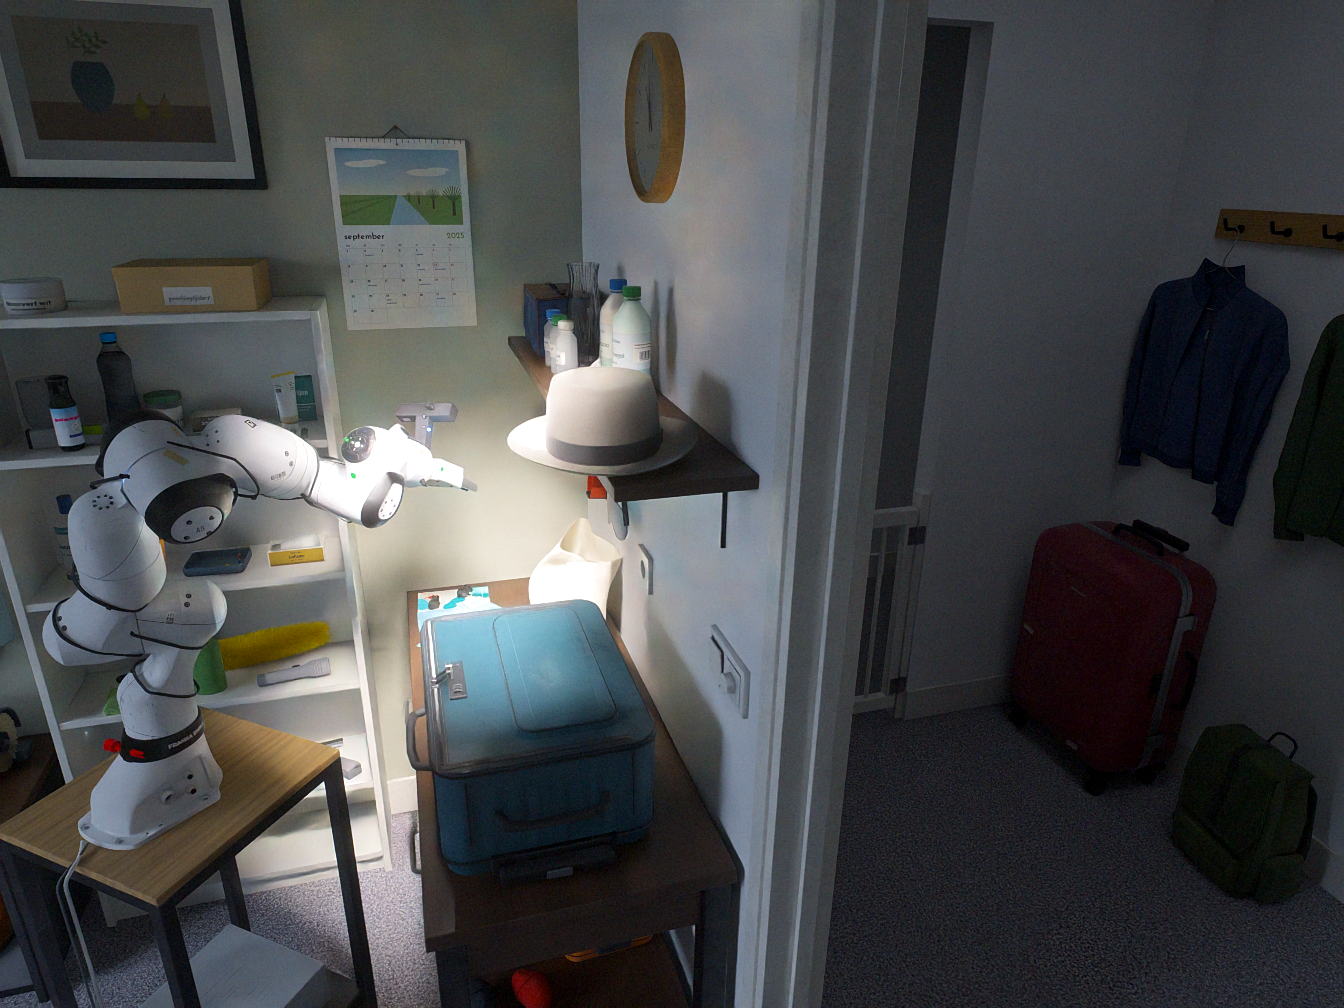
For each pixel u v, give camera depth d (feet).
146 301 5.701
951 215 8.208
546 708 4.592
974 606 9.671
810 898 4.266
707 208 4.201
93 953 6.873
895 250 3.219
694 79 4.206
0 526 5.828
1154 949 7.044
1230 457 8.028
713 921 4.693
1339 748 7.455
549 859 4.443
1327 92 7.046
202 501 3.891
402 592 7.652
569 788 4.416
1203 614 8.079
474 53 6.344
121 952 6.885
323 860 7.513
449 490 7.449
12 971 6.456
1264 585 7.981
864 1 2.870
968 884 7.659
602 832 4.577
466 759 4.284
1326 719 7.541
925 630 9.585
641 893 4.425
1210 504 8.445
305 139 6.226
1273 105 7.482
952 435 8.770
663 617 5.707
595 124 6.237
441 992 4.314
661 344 5.163
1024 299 8.451
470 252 6.783
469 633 5.431
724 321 4.123
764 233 3.585
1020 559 9.623
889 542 13.317
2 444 5.968
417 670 6.314
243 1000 5.596
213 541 6.966
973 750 9.429
